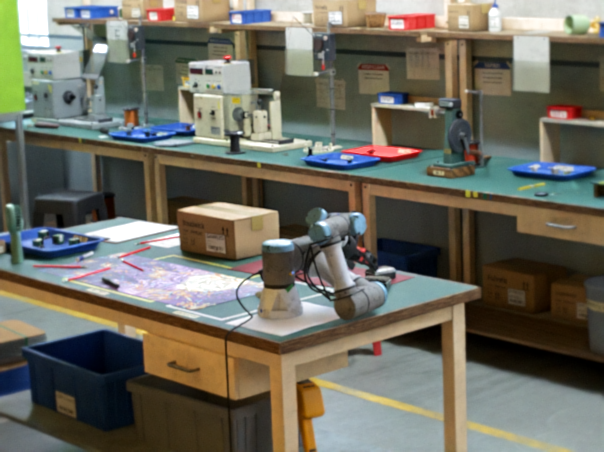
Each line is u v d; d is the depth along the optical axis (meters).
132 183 9.219
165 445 4.978
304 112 7.985
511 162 6.843
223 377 4.333
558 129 6.719
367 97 7.624
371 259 4.473
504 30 6.779
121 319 4.686
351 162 6.958
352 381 6.254
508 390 6.056
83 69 9.212
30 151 9.472
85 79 8.890
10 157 9.383
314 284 4.292
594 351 6.088
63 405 5.354
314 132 7.952
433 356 6.560
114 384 5.160
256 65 8.169
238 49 8.205
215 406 4.743
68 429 5.208
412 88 7.387
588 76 6.606
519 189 6.154
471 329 6.493
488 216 7.154
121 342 5.615
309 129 7.977
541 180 6.361
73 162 9.655
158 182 7.839
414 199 6.516
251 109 7.778
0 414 5.429
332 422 5.757
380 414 5.827
